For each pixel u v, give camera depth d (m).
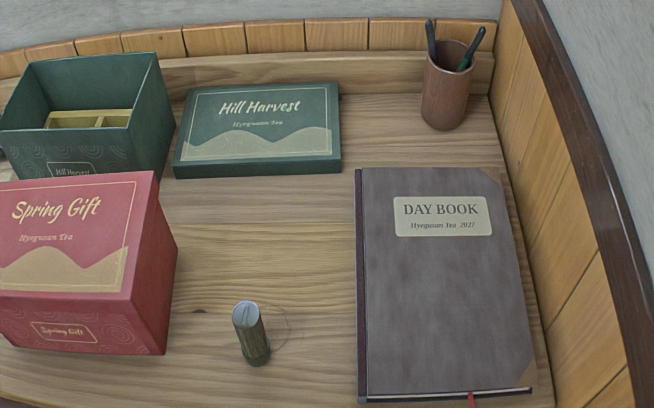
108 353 0.528
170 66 0.713
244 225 0.629
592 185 0.432
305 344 0.540
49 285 0.438
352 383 0.515
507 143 0.685
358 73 0.728
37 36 0.695
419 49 0.726
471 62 0.661
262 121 0.693
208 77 0.729
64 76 0.663
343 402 0.504
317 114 0.698
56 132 0.564
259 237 0.618
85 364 0.523
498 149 0.691
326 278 0.585
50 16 0.672
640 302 0.343
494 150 0.691
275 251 0.607
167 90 0.744
